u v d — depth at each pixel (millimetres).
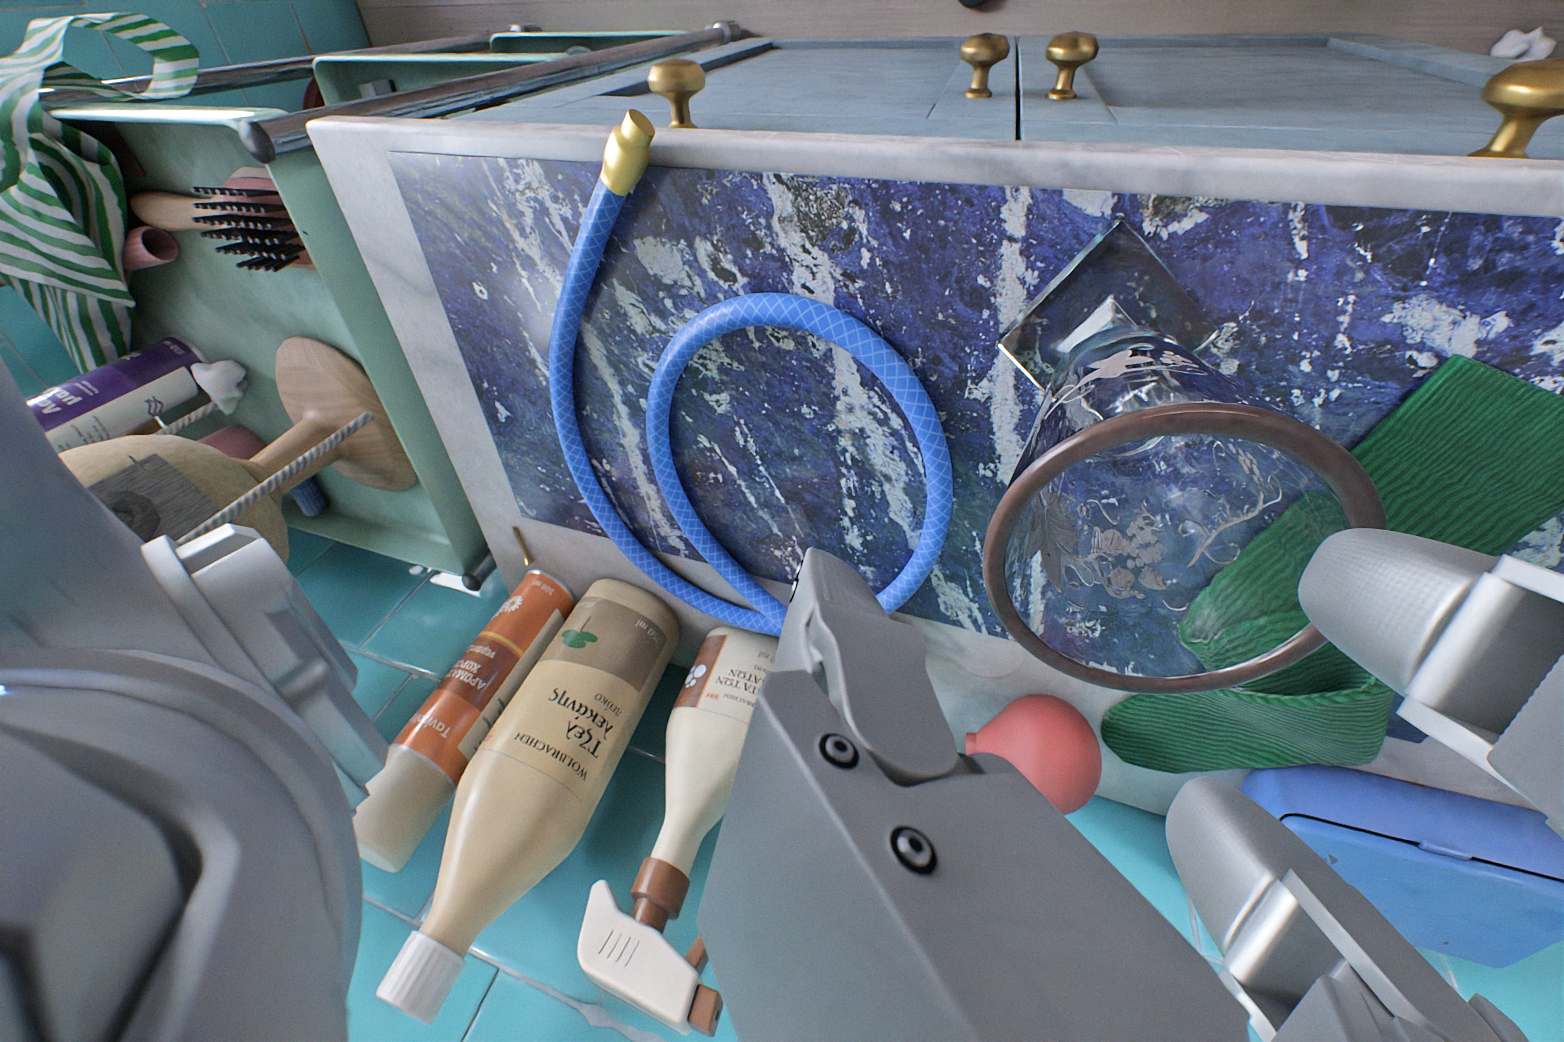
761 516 378
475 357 380
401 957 310
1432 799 323
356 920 75
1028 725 355
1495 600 84
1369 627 98
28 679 59
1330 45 634
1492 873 296
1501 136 237
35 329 784
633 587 469
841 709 54
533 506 454
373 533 622
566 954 383
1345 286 211
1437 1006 84
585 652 423
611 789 460
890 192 243
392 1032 356
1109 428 129
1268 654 150
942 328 268
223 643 97
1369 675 287
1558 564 240
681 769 384
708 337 298
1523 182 184
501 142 290
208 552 108
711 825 376
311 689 107
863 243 258
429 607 601
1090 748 345
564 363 342
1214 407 120
